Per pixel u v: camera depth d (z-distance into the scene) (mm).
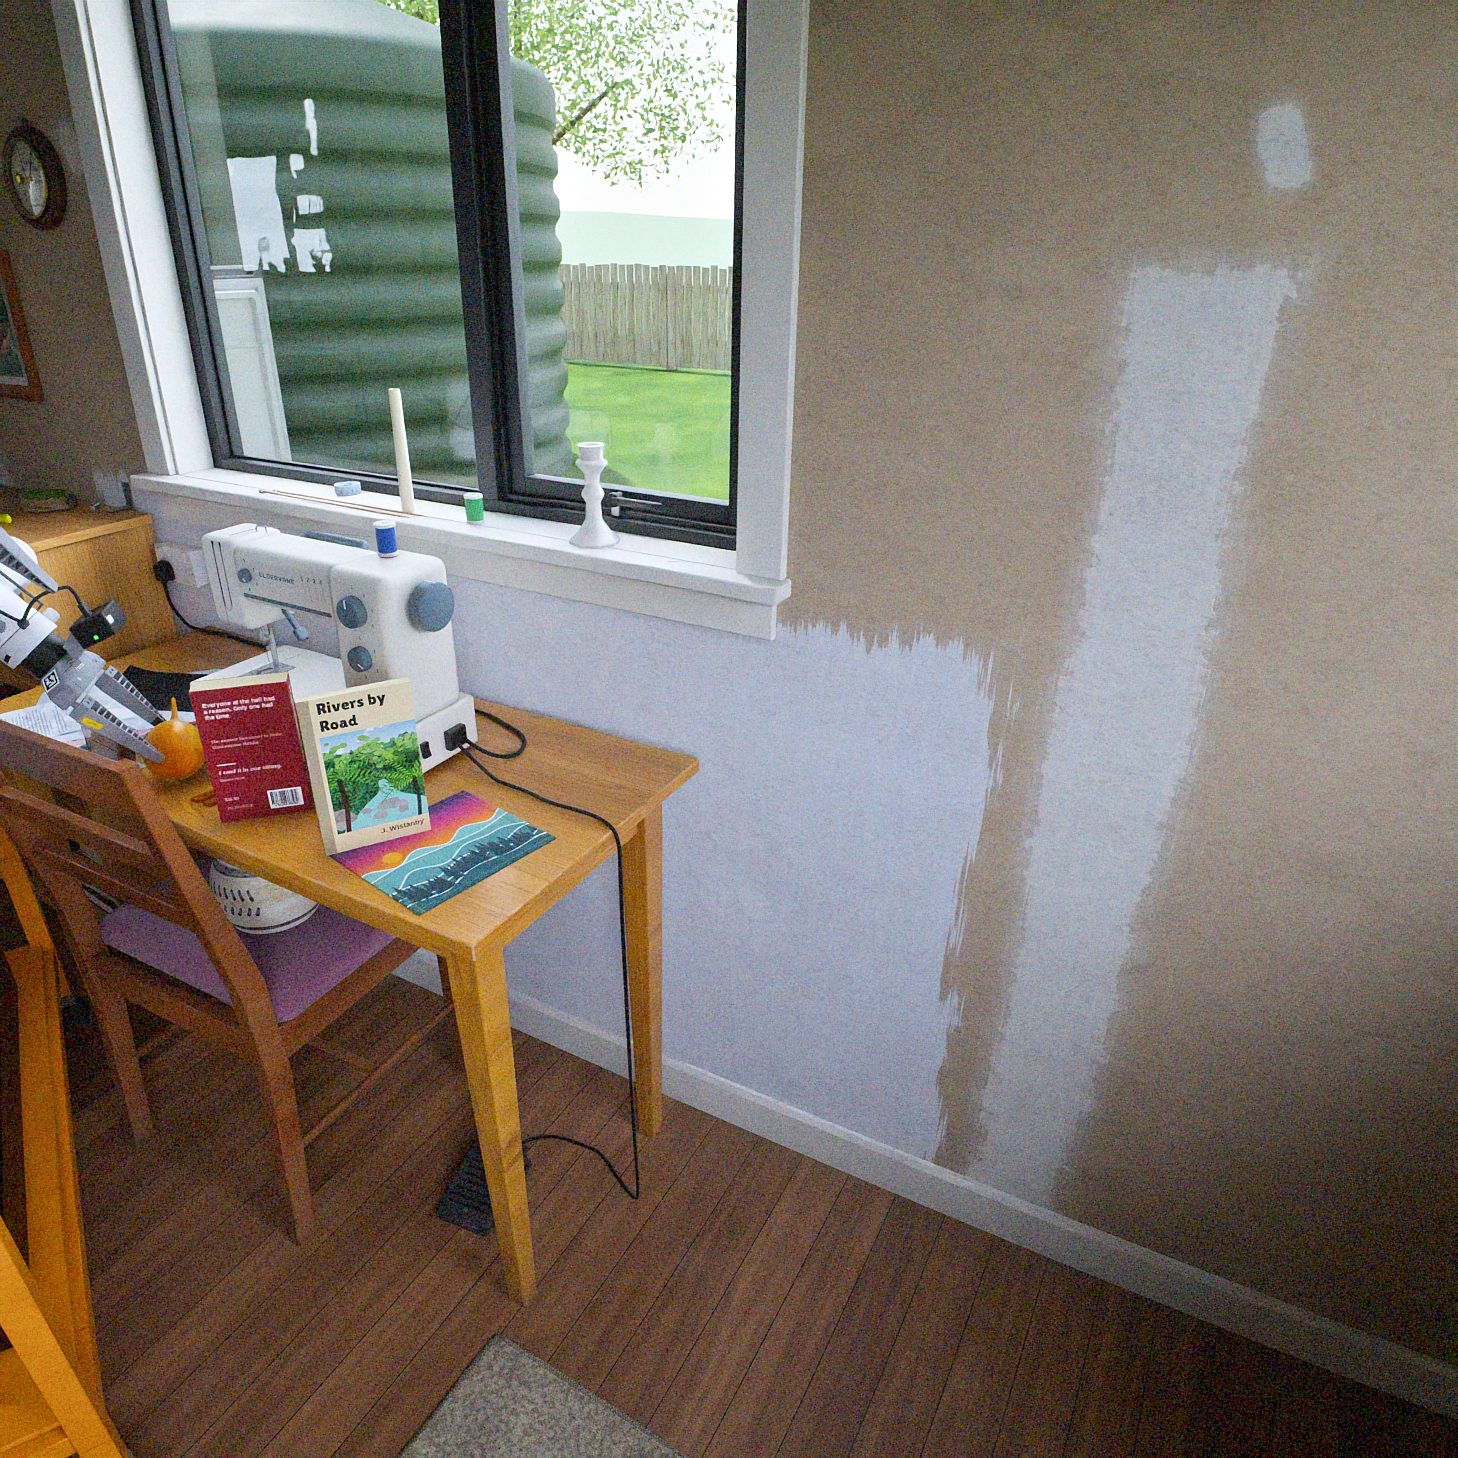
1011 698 1195
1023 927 1315
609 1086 1821
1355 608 979
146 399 1723
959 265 1029
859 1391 1328
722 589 1270
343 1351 1359
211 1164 1635
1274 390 938
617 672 1474
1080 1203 1458
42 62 1544
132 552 1842
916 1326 1414
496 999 1169
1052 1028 1357
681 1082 1769
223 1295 1426
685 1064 1755
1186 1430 1278
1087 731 1166
